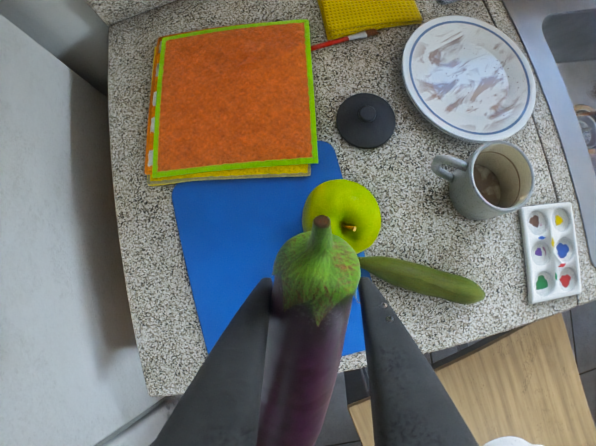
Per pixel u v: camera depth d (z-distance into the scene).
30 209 0.475
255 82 0.534
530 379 0.536
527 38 0.511
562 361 0.532
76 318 0.535
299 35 0.535
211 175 0.524
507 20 0.522
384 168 0.514
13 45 0.456
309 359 0.159
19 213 0.450
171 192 0.539
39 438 0.376
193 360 0.509
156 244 0.533
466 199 0.439
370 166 0.516
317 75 0.539
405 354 0.126
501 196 0.483
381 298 0.154
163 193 0.540
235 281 0.512
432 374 0.118
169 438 0.099
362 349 0.485
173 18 0.577
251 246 0.515
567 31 0.569
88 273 0.598
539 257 0.475
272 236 0.514
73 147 0.615
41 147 0.519
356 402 0.571
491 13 0.526
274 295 0.152
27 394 0.382
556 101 0.495
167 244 0.531
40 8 0.502
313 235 0.133
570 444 0.511
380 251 0.502
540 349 0.540
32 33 0.550
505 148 0.417
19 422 0.354
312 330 0.147
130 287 0.529
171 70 0.552
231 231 0.520
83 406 0.485
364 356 0.488
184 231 0.527
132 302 0.527
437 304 0.486
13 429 0.343
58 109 0.576
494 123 0.486
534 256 0.476
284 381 0.175
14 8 0.481
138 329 0.521
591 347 1.262
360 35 0.532
